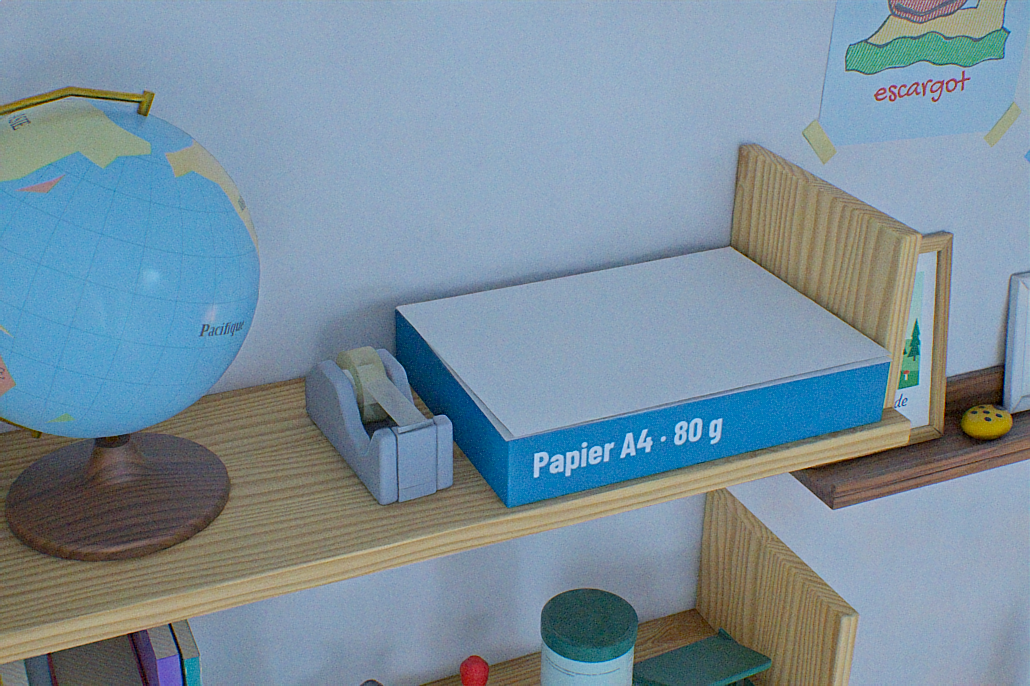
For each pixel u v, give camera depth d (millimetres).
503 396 916
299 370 1051
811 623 1153
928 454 1300
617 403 910
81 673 938
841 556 1405
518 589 1240
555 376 943
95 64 892
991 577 1526
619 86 1062
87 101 795
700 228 1153
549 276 1110
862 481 1236
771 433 967
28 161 740
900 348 1004
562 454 896
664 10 1050
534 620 1264
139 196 746
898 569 1453
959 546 1479
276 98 952
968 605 1530
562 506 906
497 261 1083
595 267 1125
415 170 1020
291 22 934
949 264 1269
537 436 881
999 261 1319
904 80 1175
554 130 1055
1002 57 1210
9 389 756
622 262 1134
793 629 1181
